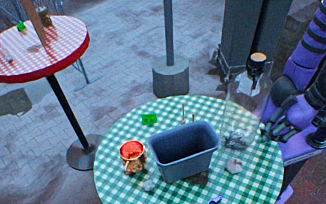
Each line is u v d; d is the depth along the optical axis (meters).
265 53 2.382
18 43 1.411
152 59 3.033
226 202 0.749
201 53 3.010
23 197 2.123
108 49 3.259
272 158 0.818
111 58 3.132
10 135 2.555
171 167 0.714
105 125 2.489
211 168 0.819
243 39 2.233
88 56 3.213
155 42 3.241
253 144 0.855
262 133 0.645
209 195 0.767
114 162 0.869
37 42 1.392
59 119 2.608
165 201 0.770
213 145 0.723
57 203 2.058
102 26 3.625
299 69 0.749
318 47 0.679
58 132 2.503
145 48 3.183
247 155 0.833
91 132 2.458
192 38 3.211
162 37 3.293
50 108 2.720
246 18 2.067
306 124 0.548
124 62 3.058
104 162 0.873
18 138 2.517
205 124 0.739
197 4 3.728
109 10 3.897
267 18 2.090
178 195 0.777
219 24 3.346
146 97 2.659
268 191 0.756
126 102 2.647
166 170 0.718
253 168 0.804
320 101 0.507
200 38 3.194
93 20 3.761
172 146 0.776
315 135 0.917
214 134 0.711
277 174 0.784
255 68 0.594
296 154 0.931
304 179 1.963
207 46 3.079
